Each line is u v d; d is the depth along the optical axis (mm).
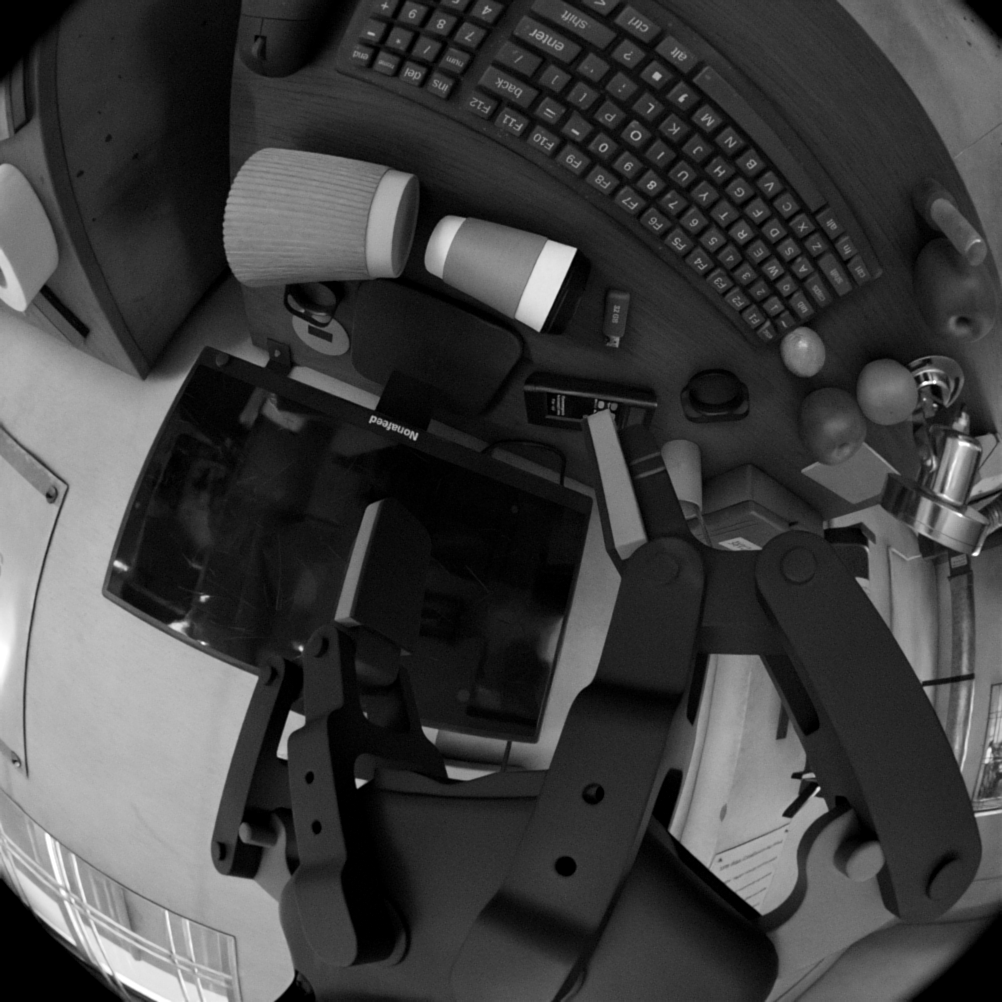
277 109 169
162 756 262
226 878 228
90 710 228
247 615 246
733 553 55
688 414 397
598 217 233
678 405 389
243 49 103
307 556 276
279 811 61
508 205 238
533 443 520
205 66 157
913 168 108
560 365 380
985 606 1389
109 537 309
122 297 256
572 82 142
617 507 66
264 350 464
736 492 445
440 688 288
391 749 64
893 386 220
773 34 86
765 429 382
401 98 171
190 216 303
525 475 363
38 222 102
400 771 51
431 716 279
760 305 237
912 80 224
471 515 335
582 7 101
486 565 329
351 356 414
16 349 250
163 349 394
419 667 287
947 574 1807
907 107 76
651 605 51
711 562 56
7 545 206
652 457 75
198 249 355
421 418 419
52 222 118
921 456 222
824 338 257
